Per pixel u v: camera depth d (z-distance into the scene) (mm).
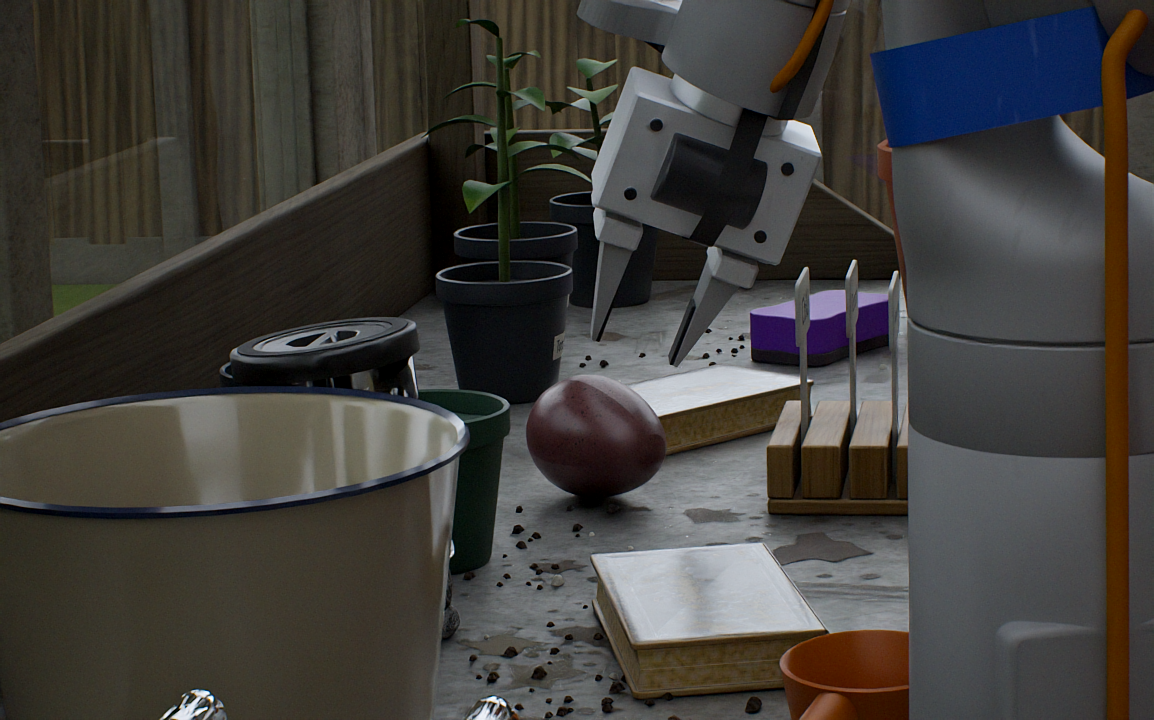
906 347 1613
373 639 807
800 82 1160
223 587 774
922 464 716
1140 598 691
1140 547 688
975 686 708
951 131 680
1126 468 675
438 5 1837
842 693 858
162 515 761
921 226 691
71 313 1194
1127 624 684
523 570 1146
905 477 1209
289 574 780
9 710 827
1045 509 687
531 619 1073
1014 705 693
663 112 1176
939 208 685
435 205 1867
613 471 1234
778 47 1151
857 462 1211
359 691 808
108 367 1214
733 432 1381
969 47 674
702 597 1017
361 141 1996
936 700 722
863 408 1288
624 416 1235
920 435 716
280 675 789
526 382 1485
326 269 1592
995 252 679
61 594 782
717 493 1269
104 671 786
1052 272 674
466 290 1469
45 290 1352
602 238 1205
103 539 770
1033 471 686
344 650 799
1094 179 703
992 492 693
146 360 1267
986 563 699
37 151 1340
